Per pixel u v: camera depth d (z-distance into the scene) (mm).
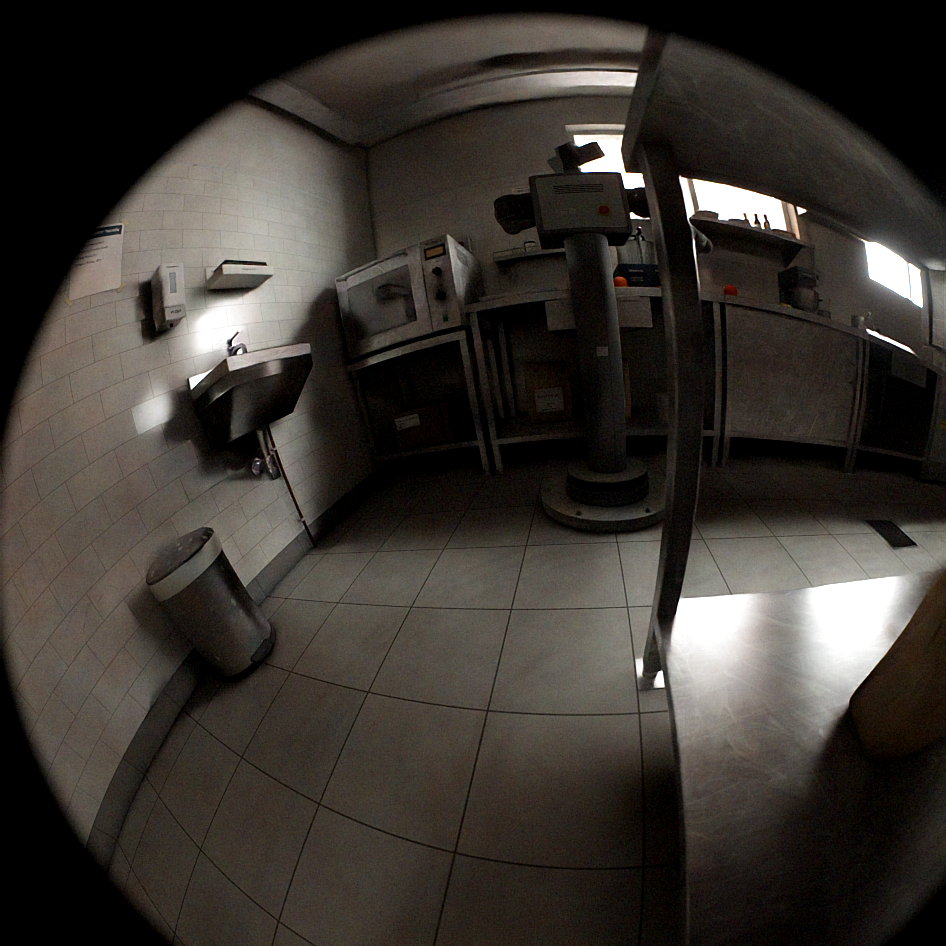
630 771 453
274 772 449
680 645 439
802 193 123
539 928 237
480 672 686
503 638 764
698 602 504
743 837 194
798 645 379
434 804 434
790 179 108
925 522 788
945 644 117
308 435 1263
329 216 928
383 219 1292
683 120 80
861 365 934
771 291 1283
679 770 291
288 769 463
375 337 1325
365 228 1260
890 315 947
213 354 649
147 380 409
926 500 939
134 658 407
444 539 1200
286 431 1119
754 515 1063
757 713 315
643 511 1092
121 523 404
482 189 1174
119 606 384
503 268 1538
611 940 204
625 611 782
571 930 229
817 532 908
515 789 455
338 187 864
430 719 590
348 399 1532
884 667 210
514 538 1140
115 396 304
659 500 1146
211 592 584
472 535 1197
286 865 275
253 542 976
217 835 268
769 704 320
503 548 1095
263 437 896
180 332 471
